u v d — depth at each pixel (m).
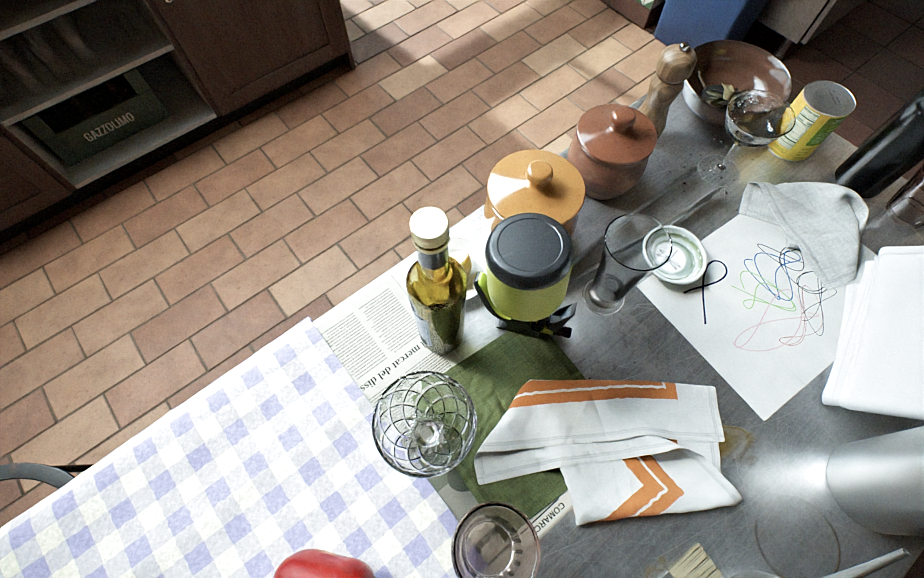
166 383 1.542
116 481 0.586
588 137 0.696
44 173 1.632
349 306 0.694
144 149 1.817
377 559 0.551
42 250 1.763
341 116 2.043
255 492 0.582
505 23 2.298
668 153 0.814
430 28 2.286
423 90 2.107
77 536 0.562
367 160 1.937
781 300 0.693
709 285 0.704
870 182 0.740
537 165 0.611
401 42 2.250
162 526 0.567
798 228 0.734
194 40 1.637
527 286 0.486
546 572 0.547
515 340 0.668
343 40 2.012
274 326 1.628
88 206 1.848
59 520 0.567
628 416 0.613
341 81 2.135
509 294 0.511
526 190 0.630
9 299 1.677
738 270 0.714
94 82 1.561
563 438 0.600
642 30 2.270
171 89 1.956
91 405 1.513
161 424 0.621
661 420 0.616
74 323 1.639
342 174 1.907
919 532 0.499
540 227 0.511
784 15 2.001
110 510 0.574
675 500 0.569
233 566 0.549
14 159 1.544
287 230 1.794
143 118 1.826
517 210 0.622
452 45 2.233
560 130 1.999
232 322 1.633
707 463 0.589
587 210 0.764
